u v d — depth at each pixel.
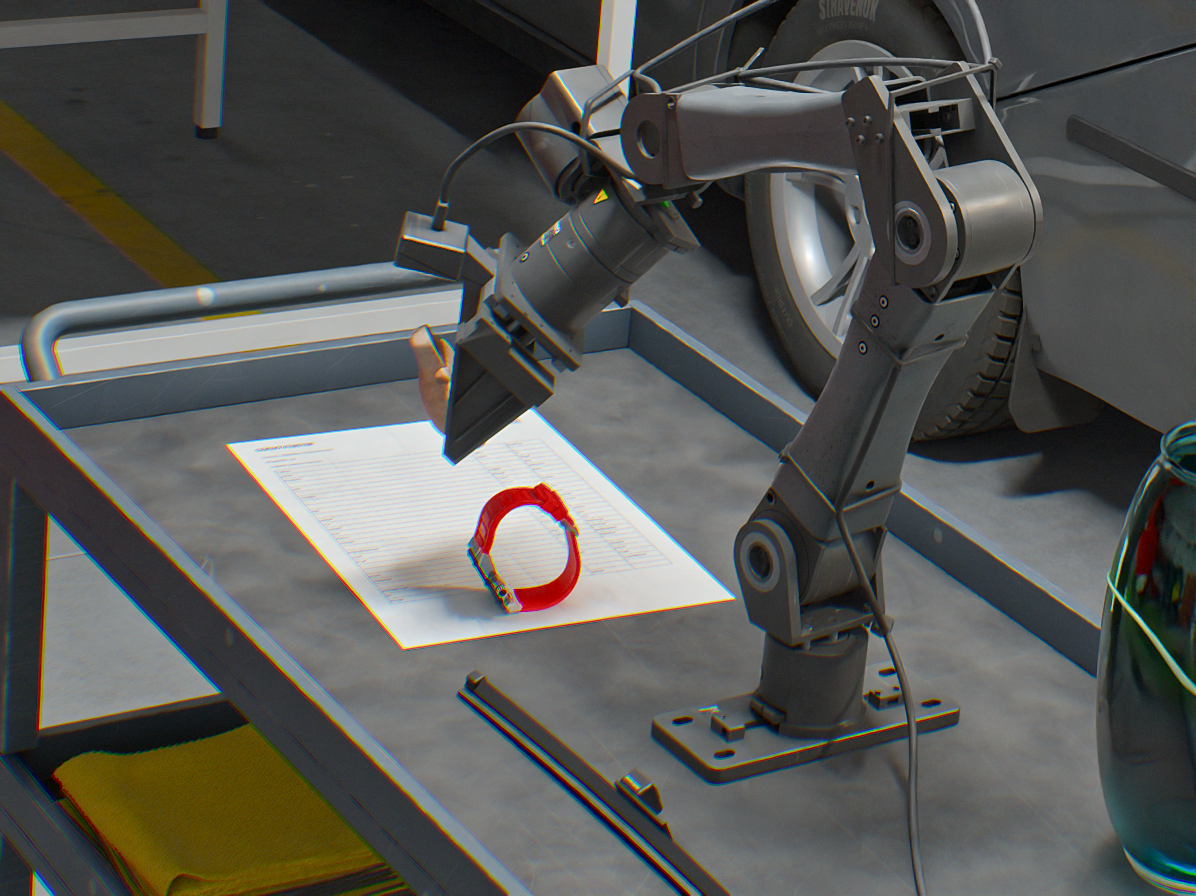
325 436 2.533
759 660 2.271
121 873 2.415
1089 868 2.062
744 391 2.631
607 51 4.625
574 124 2.267
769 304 5.031
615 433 2.599
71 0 6.401
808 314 4.959
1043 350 4.541
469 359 2.240
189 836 2.425
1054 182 4.443
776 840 2.051
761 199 5.026
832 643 2.158
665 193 2.234
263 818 2.461
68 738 2.569
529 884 1.972
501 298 2.217
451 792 2.062
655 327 2.731
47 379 2.514
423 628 2.259
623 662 2.246
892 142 2.012
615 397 2.665
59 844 2.435
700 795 2.092
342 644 2.226
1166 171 4.253
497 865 1.921
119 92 5.930
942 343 2.074
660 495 2.502
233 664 2.169
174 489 2.418
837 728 2.158
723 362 2.665
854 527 2.135
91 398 2.499
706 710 2.174
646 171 2.198
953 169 2.027
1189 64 4.215
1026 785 2.151
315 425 2.550
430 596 2.304
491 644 2.249
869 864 2.037
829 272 4.988
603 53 4.634
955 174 2.019
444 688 2.185
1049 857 2.069
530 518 2.438
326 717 2.064
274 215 5.444
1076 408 4.638
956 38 4.556
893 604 2.374
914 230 2.021
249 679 2.151
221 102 5.744
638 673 2.234
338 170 5.679
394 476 2.480
